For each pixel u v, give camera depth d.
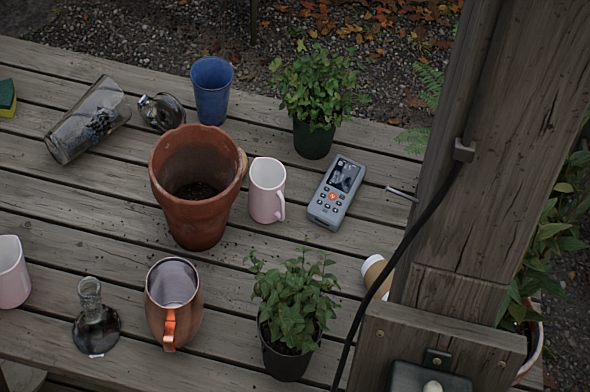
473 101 0.490
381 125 1.450
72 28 2.806
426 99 1.219
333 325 1.169
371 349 0.676
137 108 1.421
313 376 1.113
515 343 0.638
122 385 1.080
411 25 3.003
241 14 2.956
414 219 0.648
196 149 1.229
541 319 0.946
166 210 1.136
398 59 2.866
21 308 1.152
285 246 1.254
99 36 2.802
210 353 1.121
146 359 1.106
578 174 0.933
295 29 2.921
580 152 0.919
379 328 0.652
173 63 2.744
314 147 1.350
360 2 3.061
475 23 0.466
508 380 0.662
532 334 1.040
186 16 2.914
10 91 1.380
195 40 2.826
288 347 1.043
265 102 1.461
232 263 1.223
